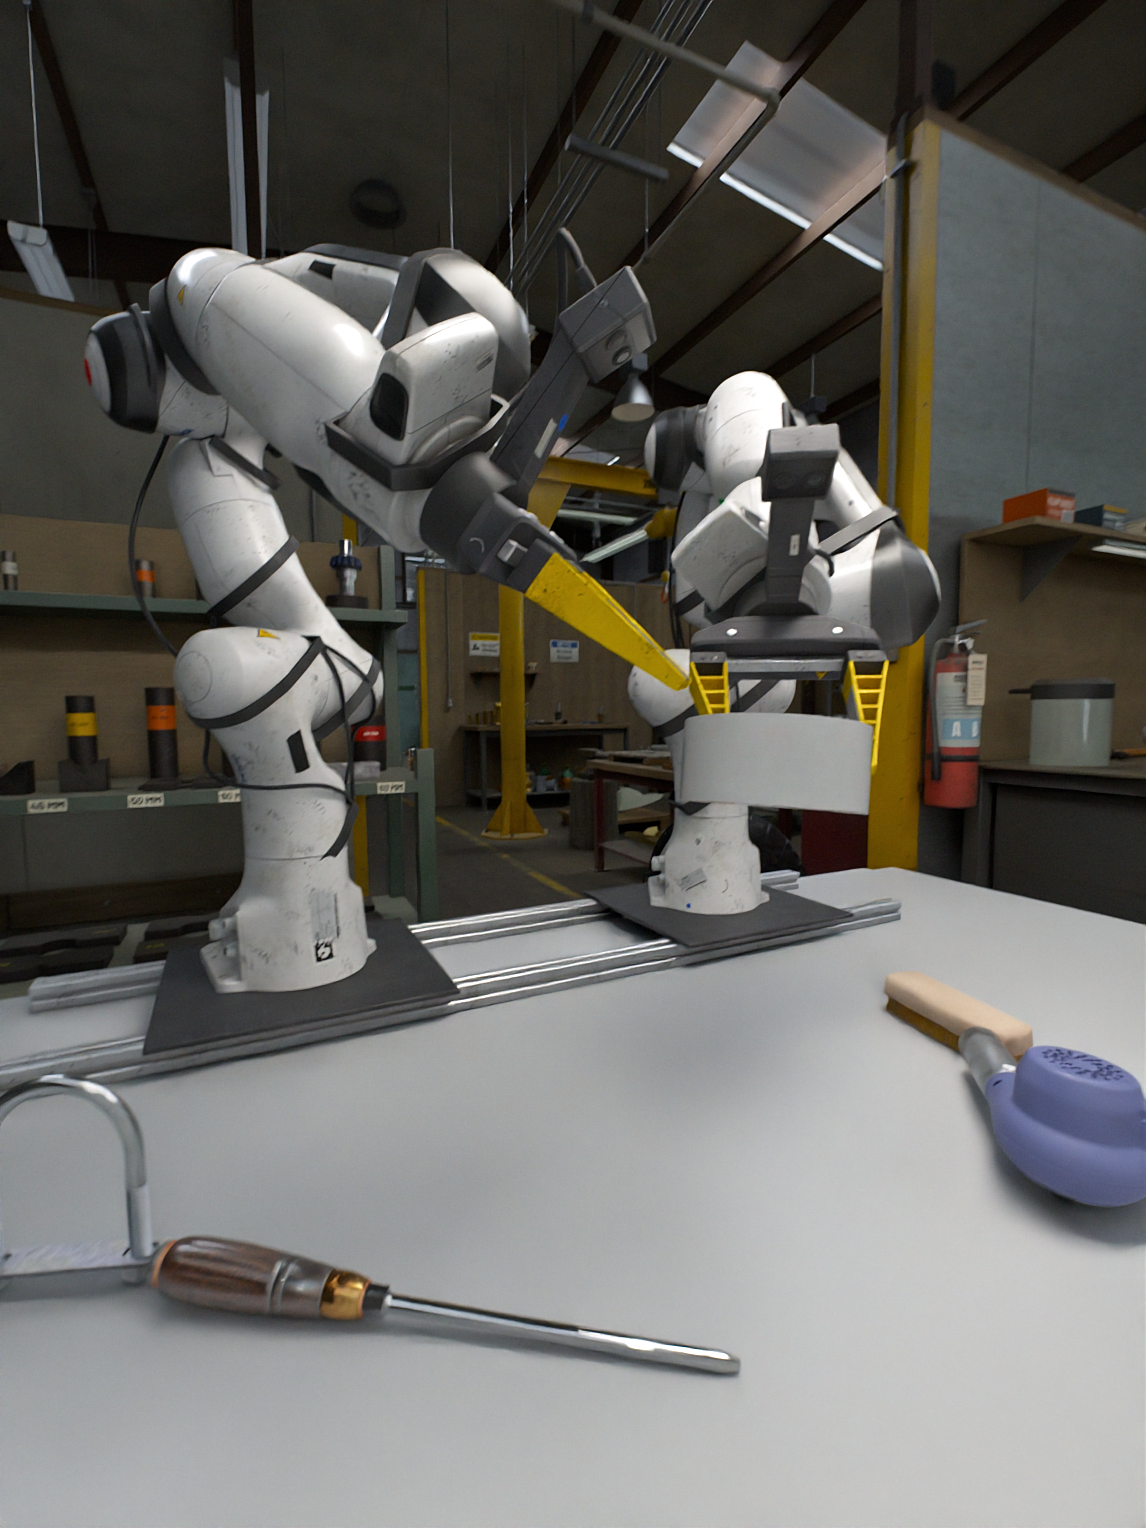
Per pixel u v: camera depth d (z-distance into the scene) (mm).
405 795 8664
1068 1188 429
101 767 1395
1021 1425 316
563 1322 373
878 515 631
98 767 1393
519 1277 403
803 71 4528
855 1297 387
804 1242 427
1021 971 865
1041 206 1979
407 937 907
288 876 738
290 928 740
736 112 5113
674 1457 304
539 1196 470
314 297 386
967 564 1899
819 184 5647
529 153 5590
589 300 350
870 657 466
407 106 5296
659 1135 537
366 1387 337
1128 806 1620
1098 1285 393
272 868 737
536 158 5630
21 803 1275
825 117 5068
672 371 8465
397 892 1989
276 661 690
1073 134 4887
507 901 3754
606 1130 544
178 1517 283
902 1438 311
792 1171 493
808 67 4500
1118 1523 277
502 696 5672
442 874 4397
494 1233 437
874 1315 375
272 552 750
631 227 6245
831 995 798
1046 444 2063
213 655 653
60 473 2597
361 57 4854
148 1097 596
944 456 1886
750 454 726
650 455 908
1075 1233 432
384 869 4552
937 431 1868
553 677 8036
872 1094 591
